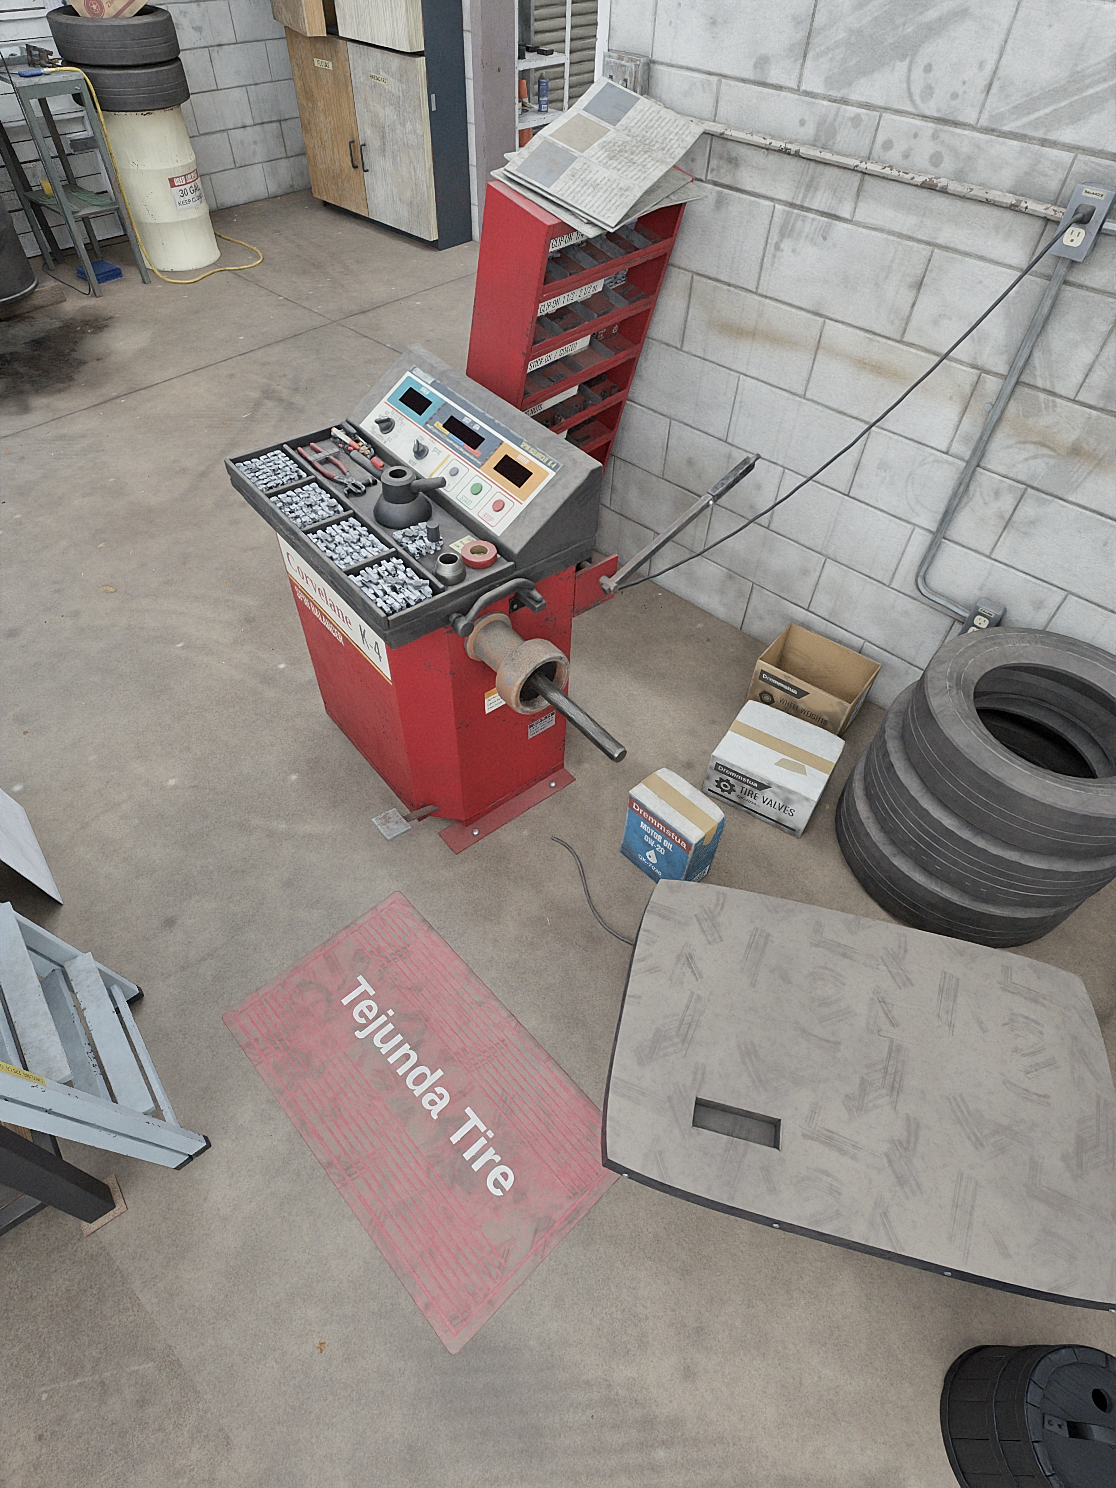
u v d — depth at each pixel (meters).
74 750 2.297
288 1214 1.561
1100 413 1.698
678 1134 1.382
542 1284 1.501
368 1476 1.320
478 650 1.679
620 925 1.995
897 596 2.264
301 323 4.236
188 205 4.472
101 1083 1.459
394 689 1.786
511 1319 1.465
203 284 4.529
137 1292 1.471
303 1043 1.772
